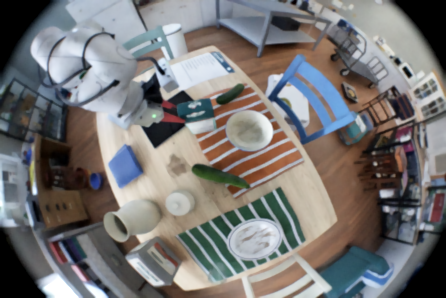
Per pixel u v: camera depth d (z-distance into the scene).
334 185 1.163
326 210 0.427
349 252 0.801
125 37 1.087
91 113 1.401
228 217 0.433
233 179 0.423
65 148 1.194
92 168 1.228
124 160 0.458
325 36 1.872
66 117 1.429
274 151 0.480
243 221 0.429
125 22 0.839
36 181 0.459
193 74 0.561
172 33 0.956
